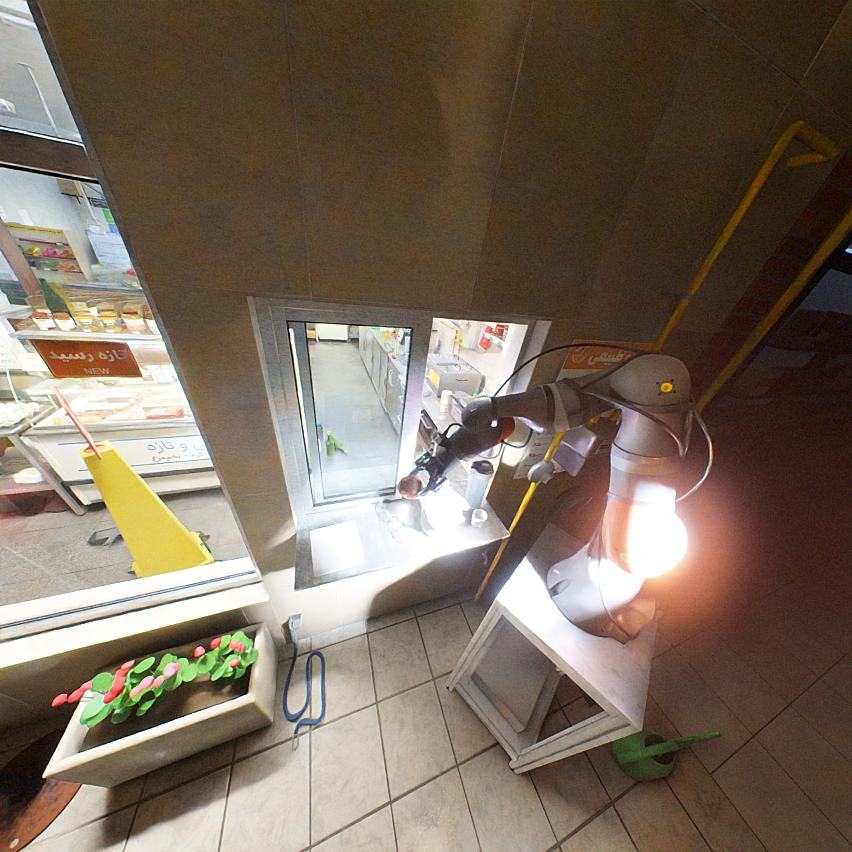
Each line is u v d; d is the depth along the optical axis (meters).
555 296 0.792
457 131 0.521
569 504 1.443
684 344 1.112
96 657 1.041
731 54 0.593
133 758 0.957
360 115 0.469
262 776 1.106
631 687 0.724
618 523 0.666
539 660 1.355
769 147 0.744
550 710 1.386
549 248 0.706
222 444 0.722
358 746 1.204
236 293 0.552
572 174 0.626
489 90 0.503
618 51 0.530
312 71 0.426
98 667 1.079
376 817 1.058
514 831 1.071
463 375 2.280
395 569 1.396
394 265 0.614
